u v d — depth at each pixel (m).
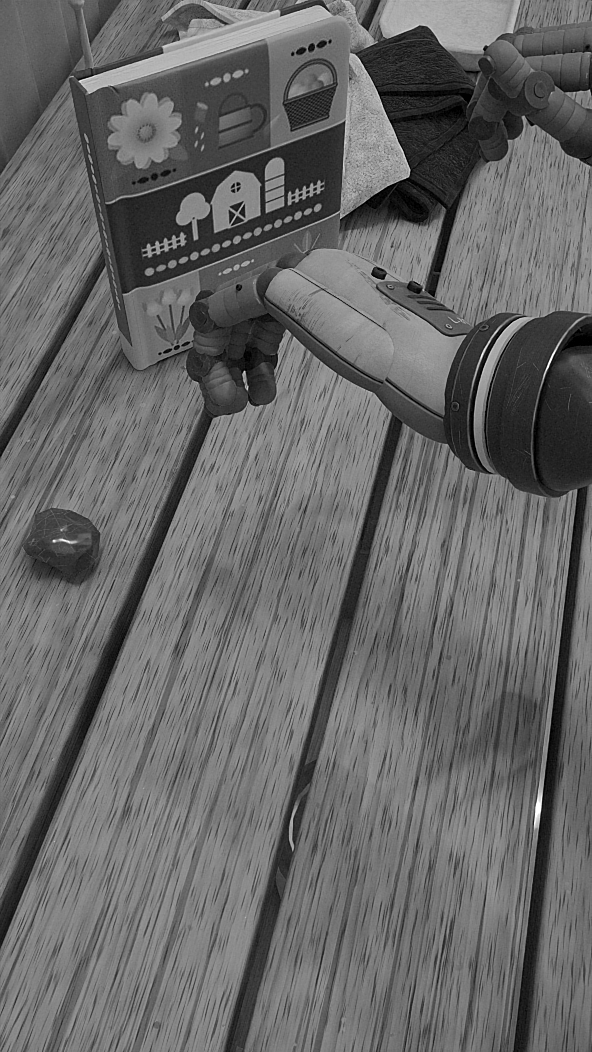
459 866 0.469
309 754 1.072
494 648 0.535
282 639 0.539
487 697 0.519
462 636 0.540
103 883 0.465
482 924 0.454
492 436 0.324
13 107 0.828
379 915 0.456
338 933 0.452
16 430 0.626
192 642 0.538
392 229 0.738
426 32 0.769
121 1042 0.426
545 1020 0.431
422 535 0.578
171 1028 0.429
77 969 0.443
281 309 0.359
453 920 0.455
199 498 0.594
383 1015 0.432
